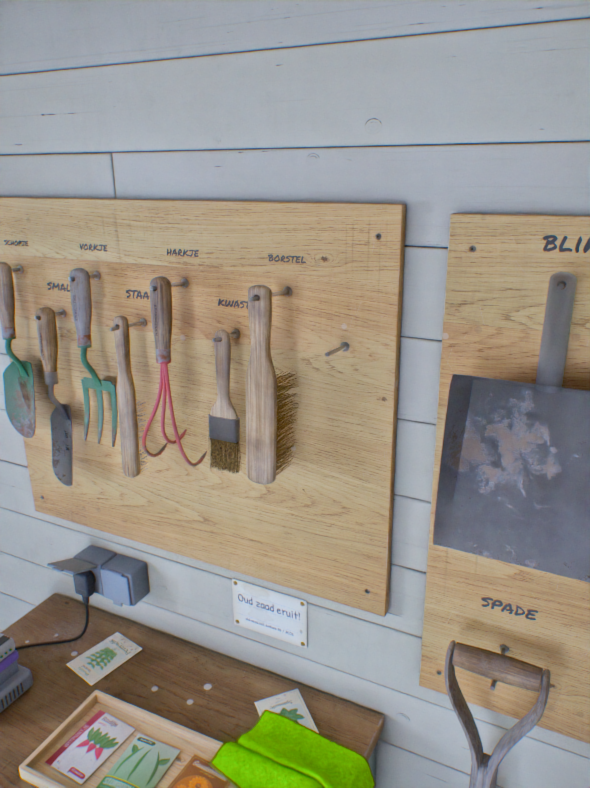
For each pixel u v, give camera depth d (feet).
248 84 2.800
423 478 3.012
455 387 2.507
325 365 2.984
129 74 3.050
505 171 2.449
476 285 2.563
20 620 4.330
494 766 2.901
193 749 3.336
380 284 2.742
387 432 2.947
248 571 3.615
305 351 3.009
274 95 2.763
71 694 3.718
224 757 3.240
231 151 2.939
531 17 2.258
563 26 2.224
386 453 2.983
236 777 3.159
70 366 3.750
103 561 4.084
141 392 3.560
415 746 3.550
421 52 2.451
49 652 4.042
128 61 3.035
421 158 2.572
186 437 3.513
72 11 3.084
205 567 3.861
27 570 4.715
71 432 3.719
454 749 3.433
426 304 2.747
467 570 2.982
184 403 3.444
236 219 2.957
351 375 2.939
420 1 2.399
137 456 3.434
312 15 2.590
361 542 3.204
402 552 3.191
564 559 2.549
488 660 2.782
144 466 3.547
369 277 2.755
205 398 3.368
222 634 3.977
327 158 2.746
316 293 2.891
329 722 3.513
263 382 2.812
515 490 2.597
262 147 2.865
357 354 2.893
